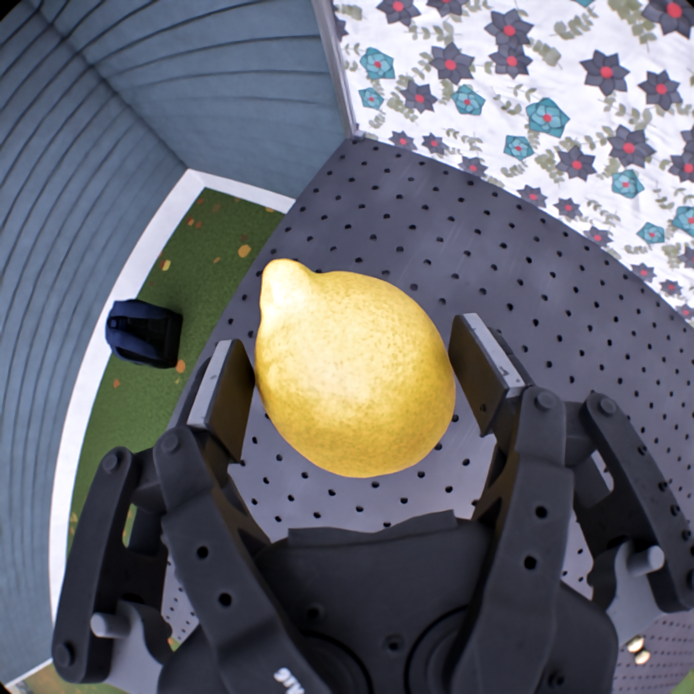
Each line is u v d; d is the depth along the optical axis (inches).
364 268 17.91
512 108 10.83
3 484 33.54
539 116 10.25
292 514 16.42
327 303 3.26
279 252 19.03
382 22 8.95
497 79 9.60
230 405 3.09
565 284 15.74
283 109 25.31
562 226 16.23
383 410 3.14
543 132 11.04
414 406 3.33
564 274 15.83
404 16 8.16
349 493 16.12
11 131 15.62
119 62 19.92
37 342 38.97
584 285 15.50
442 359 3.77
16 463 37.75
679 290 12.24
